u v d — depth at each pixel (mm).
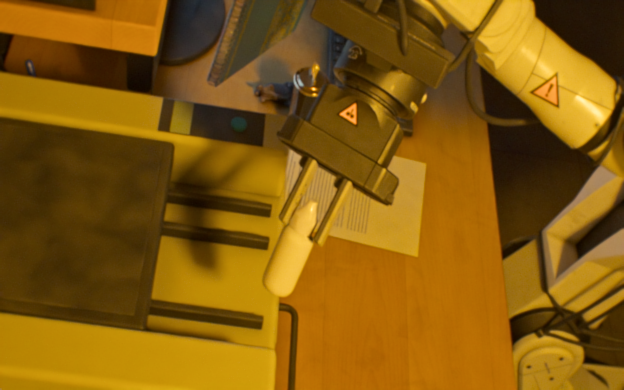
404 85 924
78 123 1114
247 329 1065
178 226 1115
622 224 1439
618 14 3107
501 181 2566
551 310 1469
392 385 1243
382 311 1311
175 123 1134
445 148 1522
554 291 1449
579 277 1427
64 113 1116
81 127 1115
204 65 1549
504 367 1287
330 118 935
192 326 1056
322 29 1650
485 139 1548
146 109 1141
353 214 1407
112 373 923
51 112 1114
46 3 632
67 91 1138
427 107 1573
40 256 994
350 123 933
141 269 1005
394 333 1292
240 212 1160
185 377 933
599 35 3023
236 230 1146
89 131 1111
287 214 940
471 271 1378
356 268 1349
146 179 1079
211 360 949
